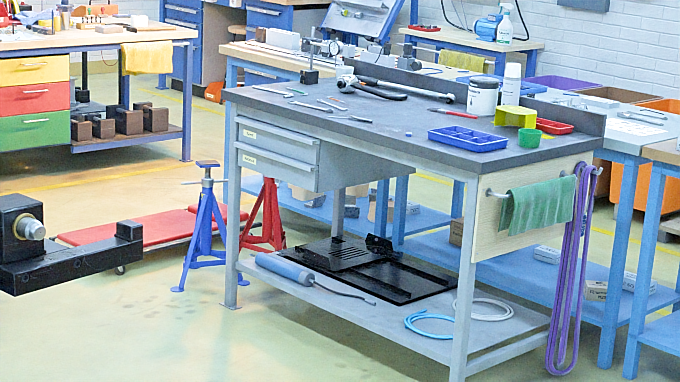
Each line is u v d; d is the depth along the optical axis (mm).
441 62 6790
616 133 3943
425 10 7485
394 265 4392
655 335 3948
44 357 3878
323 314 4417
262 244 5210
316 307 4485
